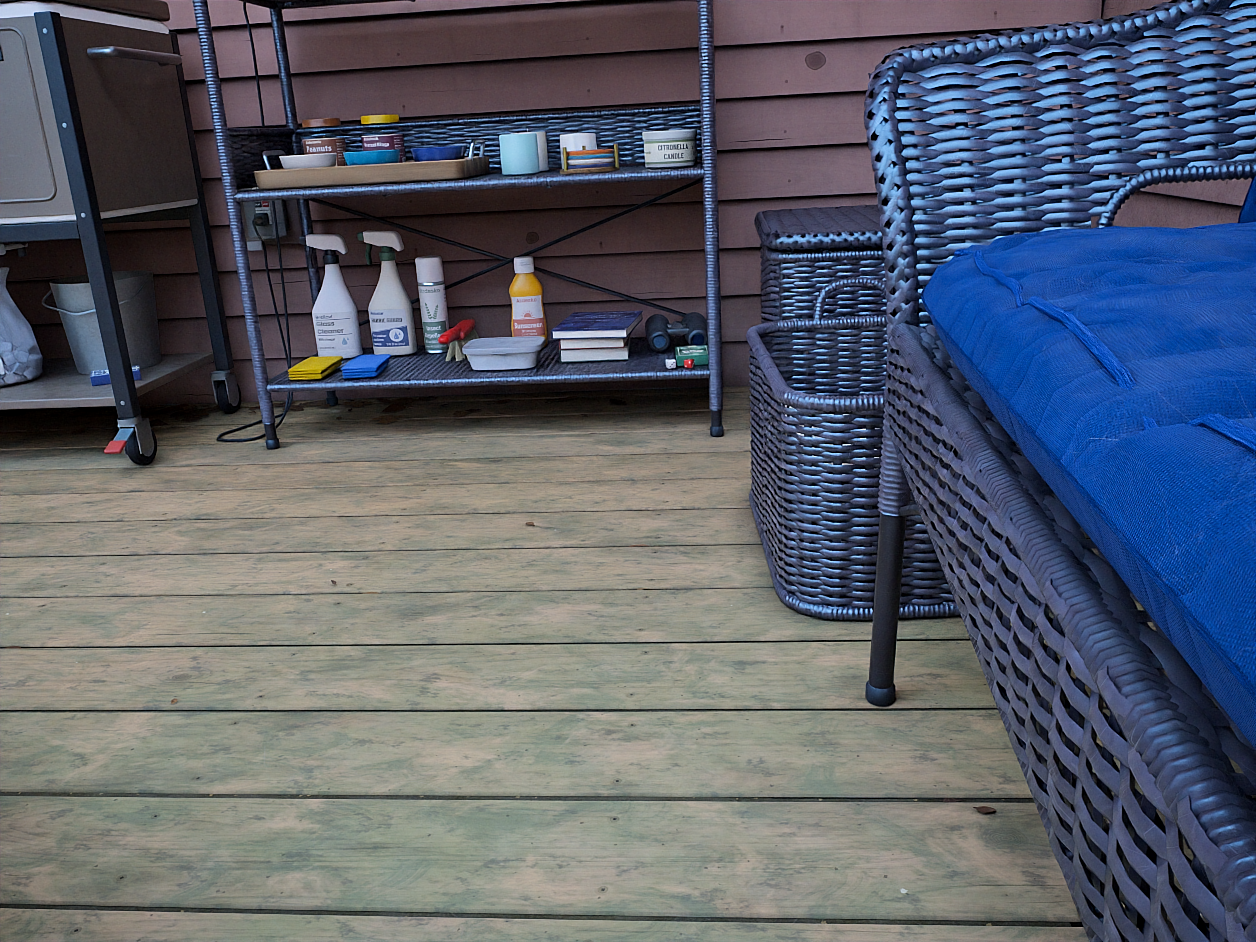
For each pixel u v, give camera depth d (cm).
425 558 146.7
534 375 196.1
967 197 88.0
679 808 89.6
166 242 235.1
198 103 224.6
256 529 161.6
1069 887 37.5
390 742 101.9
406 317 218.5
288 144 216.3
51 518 171.8
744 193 220.6
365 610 131.2
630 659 115.3
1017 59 89.5
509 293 217.3
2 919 80.6
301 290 235.8
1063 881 78.6
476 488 174.9
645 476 176.2
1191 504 29.6
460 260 231.4
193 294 238.2
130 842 89.0
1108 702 32.5
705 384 234.4
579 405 224.6
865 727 100.0
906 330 87.2
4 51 173.6
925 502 70.9
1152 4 180.3
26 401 194.5
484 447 197.9
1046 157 87.4
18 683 117.4
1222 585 26.4
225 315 238.5
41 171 179.6
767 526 137.5
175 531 162.6
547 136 214.6
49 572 149.1
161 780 97.7
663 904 78.6
